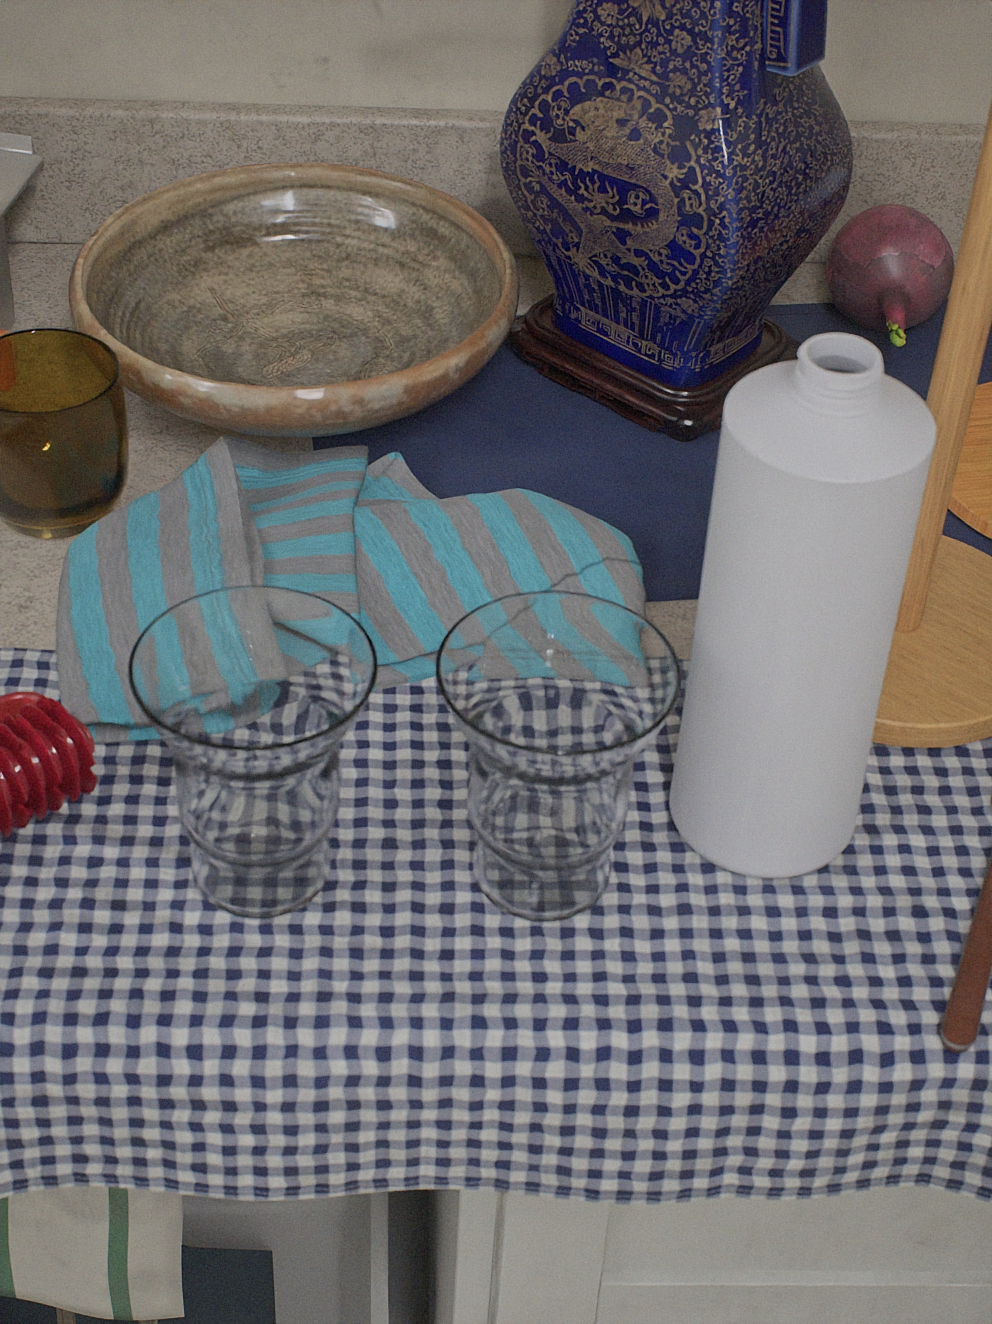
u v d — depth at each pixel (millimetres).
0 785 916
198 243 1252
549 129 1131
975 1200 1051
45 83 1277
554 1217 1037
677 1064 880
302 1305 1682
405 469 1140
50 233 1318
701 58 1065
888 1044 884
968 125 1300
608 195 1120
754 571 845
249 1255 1594
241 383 1189
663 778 995
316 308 1247
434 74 1279
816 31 1065
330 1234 1731
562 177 1137
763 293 1167
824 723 887
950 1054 882
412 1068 875
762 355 1211
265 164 1259
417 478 1156
